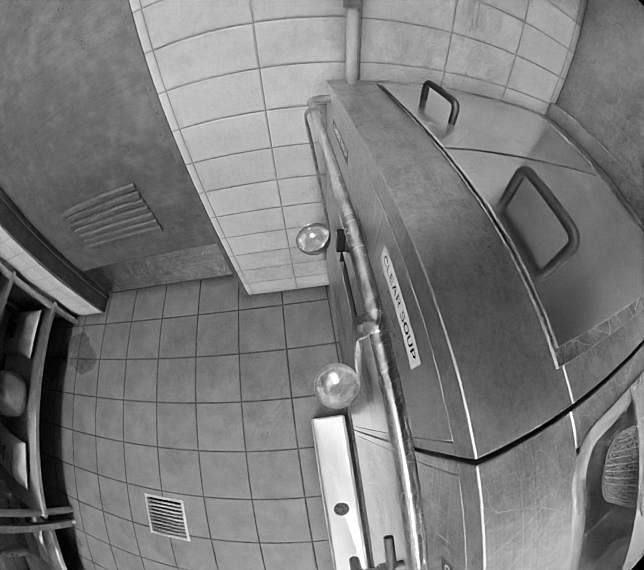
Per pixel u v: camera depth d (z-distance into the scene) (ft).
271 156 1.902
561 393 0.420
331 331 3.471
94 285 3.430
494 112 1.175
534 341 0.500
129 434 2.667
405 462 0.444
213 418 2.884
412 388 0.756
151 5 0.681
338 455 2.634
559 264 0.572
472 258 0.632
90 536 1.551
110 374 3.112
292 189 2.235
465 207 0.734
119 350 3.324
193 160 1.786
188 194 2.463
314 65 1.298
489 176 0.784
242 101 1.455
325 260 3.280
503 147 0.920
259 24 0.999
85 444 2.461
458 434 0.463
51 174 1.647
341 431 2.788
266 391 3.078
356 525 2.137
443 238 0.668
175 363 3.254
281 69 1.297
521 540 0.243
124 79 1.248
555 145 1.043
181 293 3.831
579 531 0.178
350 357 2.135
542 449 0.360
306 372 3.198
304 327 3.512
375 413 1.337
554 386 0.433
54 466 2.092
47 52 0.655
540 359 0.475
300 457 2.646
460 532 0.367
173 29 0.882
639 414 0.282
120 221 2.523
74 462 2.247
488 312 0.551
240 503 2.311
